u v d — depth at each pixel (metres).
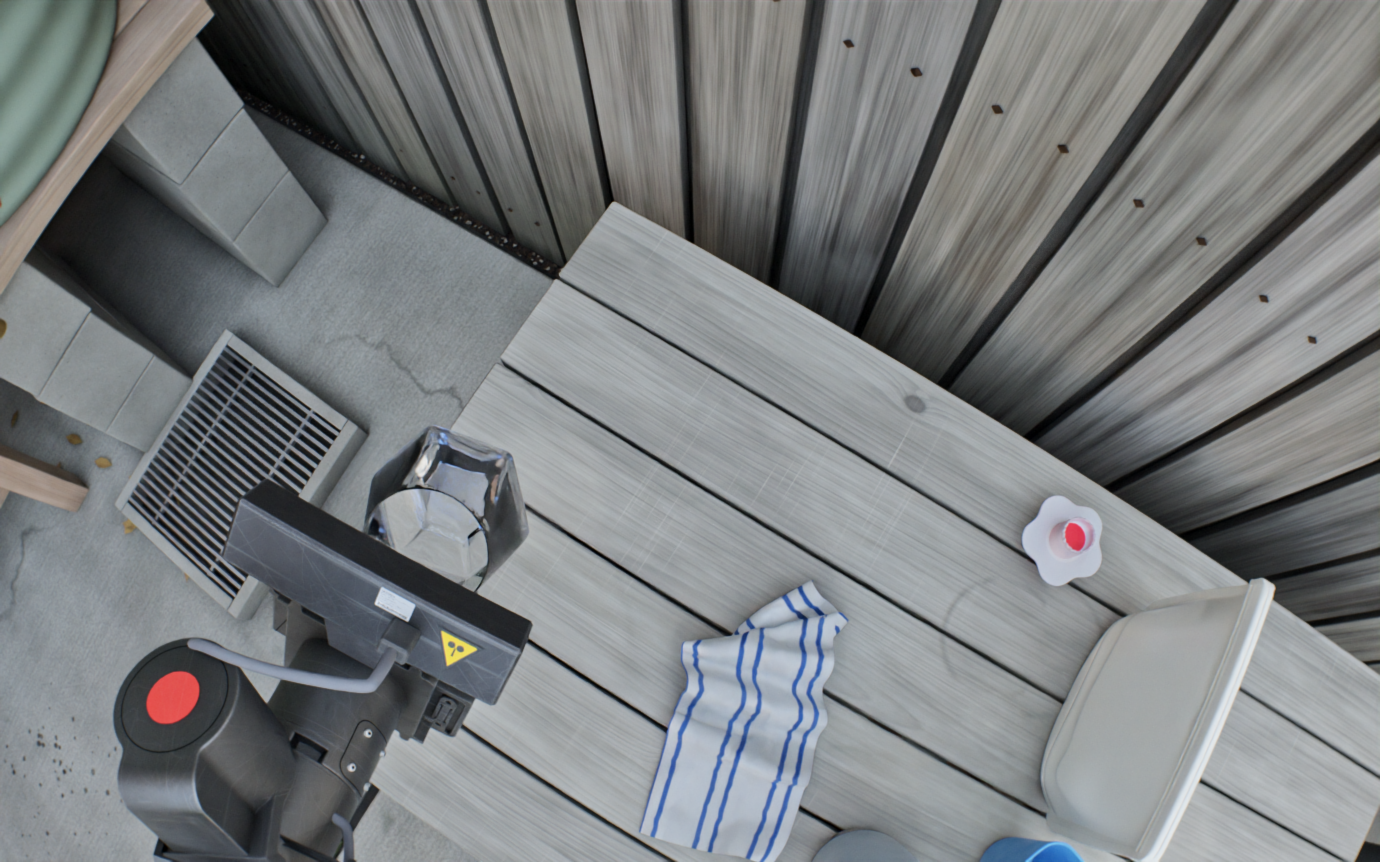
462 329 1.350
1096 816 0.538
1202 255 0.541
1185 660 0.533
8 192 0.772
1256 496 0.757
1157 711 0.530
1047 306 0.720
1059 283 0.681
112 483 1.289
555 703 0.671
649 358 0.744
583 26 0.743
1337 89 0.358
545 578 0.697
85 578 1.246
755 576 0.696
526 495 0.715
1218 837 0.626
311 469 1.290
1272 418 0.639
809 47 0.635
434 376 1.331
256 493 0.326
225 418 1.266
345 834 0.325
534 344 0.748
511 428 0.729
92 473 1.294
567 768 0.657
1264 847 0.620
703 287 0.760
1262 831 0.624
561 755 0.660
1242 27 0.371
